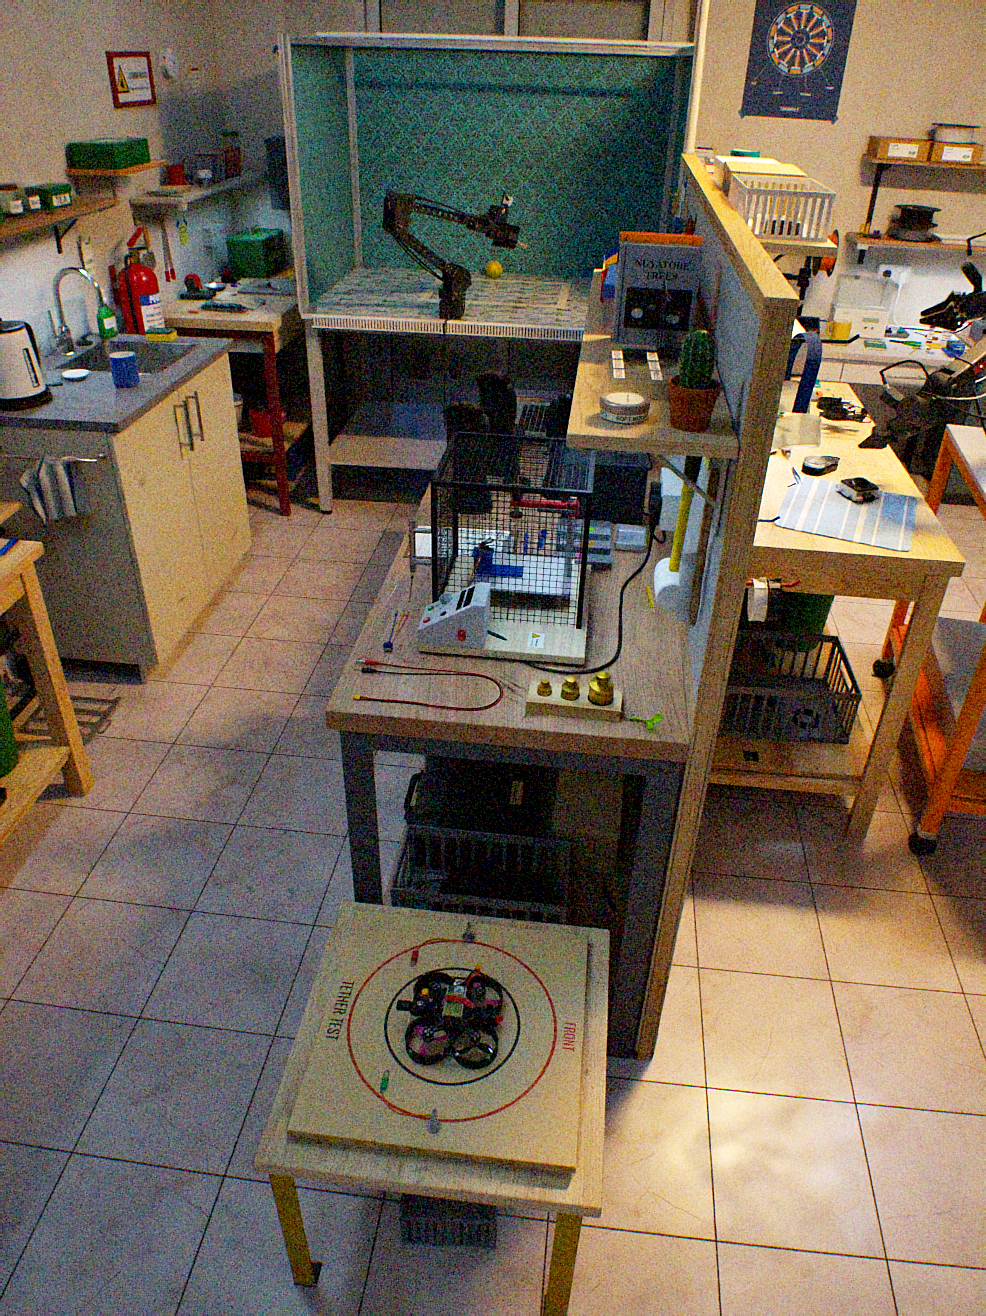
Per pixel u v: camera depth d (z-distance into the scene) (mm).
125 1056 1928
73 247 3191
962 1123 1849
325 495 4136
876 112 3998
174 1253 1607
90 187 3256
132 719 2895
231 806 2580
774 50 3918
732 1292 1580
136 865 2383
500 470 2384
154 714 2920
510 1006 1515
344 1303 1551
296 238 3546
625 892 2093
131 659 3001
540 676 1640
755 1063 1958
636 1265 1616
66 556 2814
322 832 2506
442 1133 1331
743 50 3933
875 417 4721
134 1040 1961
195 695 3011
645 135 4081
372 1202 1696
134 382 2813
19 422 2584
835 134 4064
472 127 4132
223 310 3805
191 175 3837
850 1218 1689
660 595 1580
